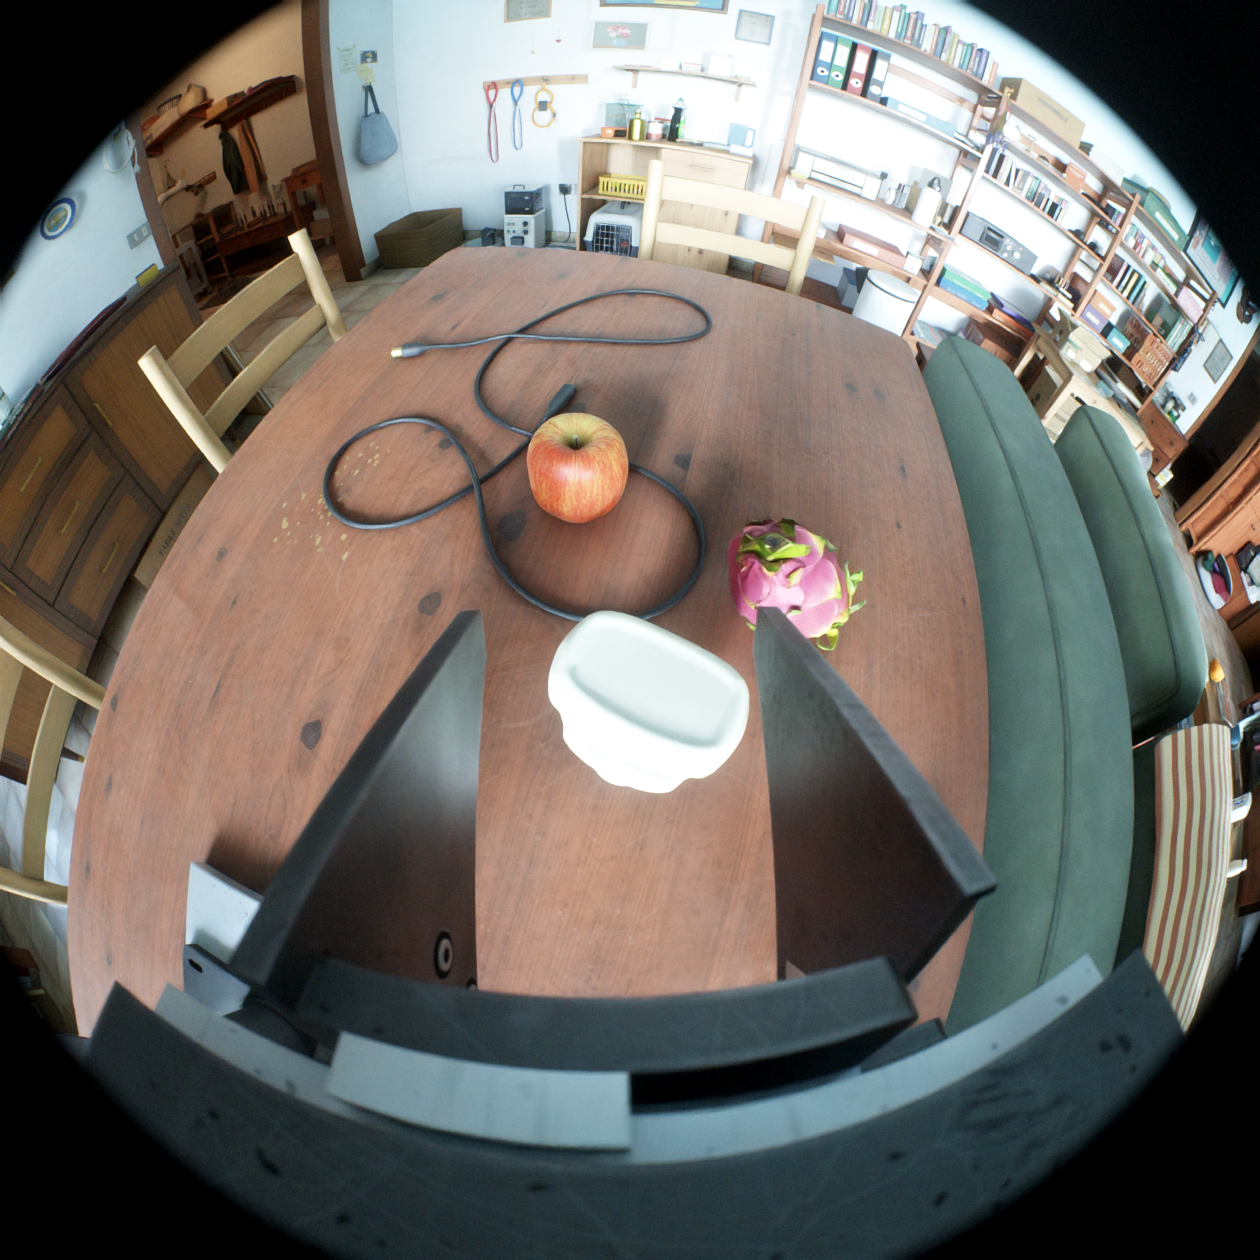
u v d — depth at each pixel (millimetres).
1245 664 1415
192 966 156
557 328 483
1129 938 173
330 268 2173
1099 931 175
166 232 666
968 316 1836
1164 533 289
